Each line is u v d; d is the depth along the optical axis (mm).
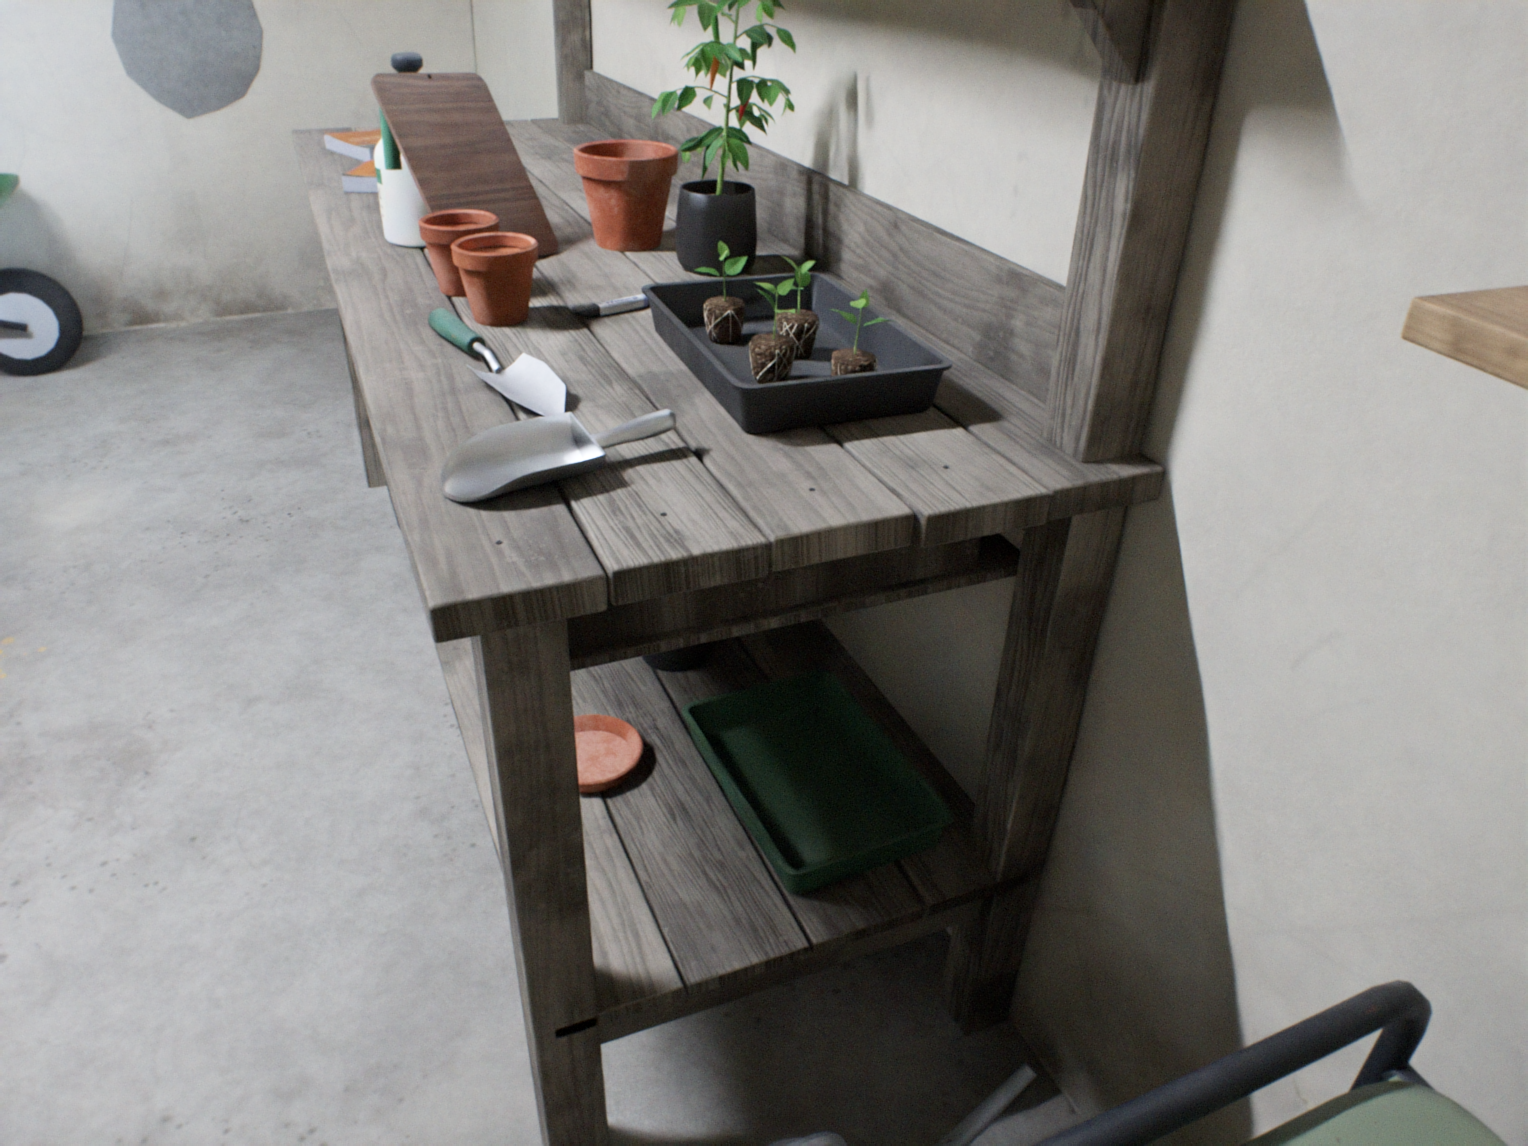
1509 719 750
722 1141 1331
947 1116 1370
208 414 3147
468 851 1730
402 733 1969
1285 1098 1022
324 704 2030
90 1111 1317
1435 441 766
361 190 1876
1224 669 1004
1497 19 667
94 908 1592
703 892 1284
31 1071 1357
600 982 1169
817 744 1516
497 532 872
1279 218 855
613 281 1467
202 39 3416
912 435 1064
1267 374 896
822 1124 1355
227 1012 1453
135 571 2402
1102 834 1226
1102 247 944
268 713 2001
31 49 3242
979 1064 1436
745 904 1271
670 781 1446
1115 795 1191
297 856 1703
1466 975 815
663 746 1506
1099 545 1090
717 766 1393
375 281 1437
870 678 1720
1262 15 831
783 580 1048
